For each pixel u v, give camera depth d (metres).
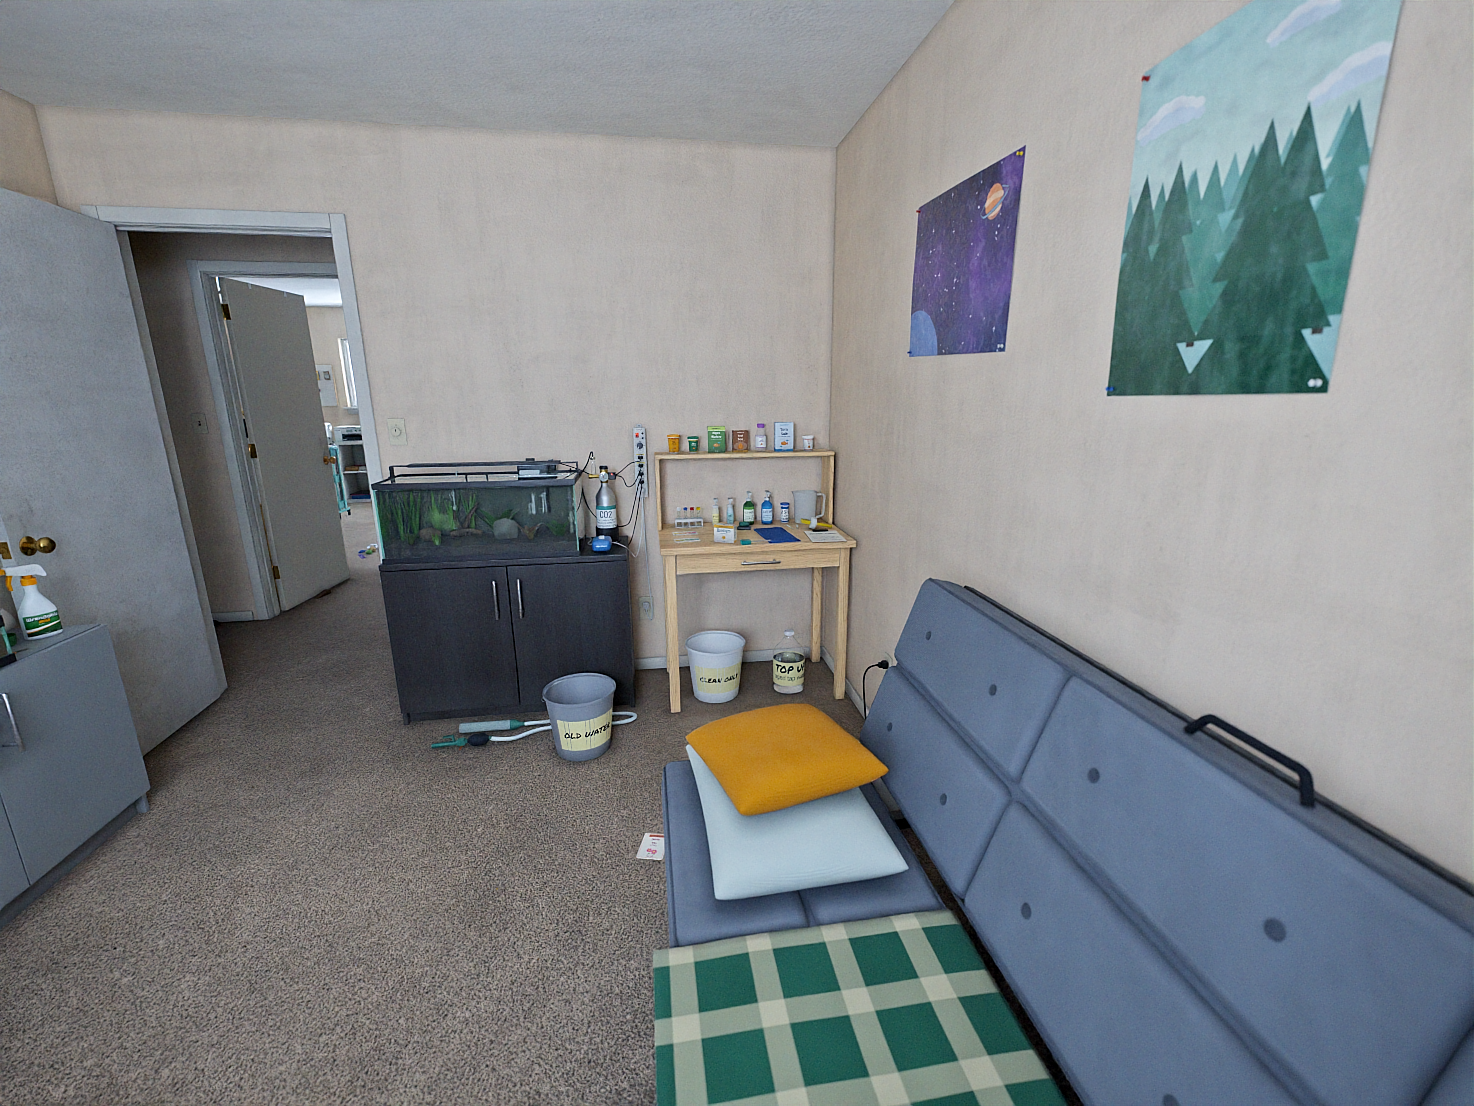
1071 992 0.952
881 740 1.681
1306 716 0.920
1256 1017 0.726
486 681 2.779
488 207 2.734
